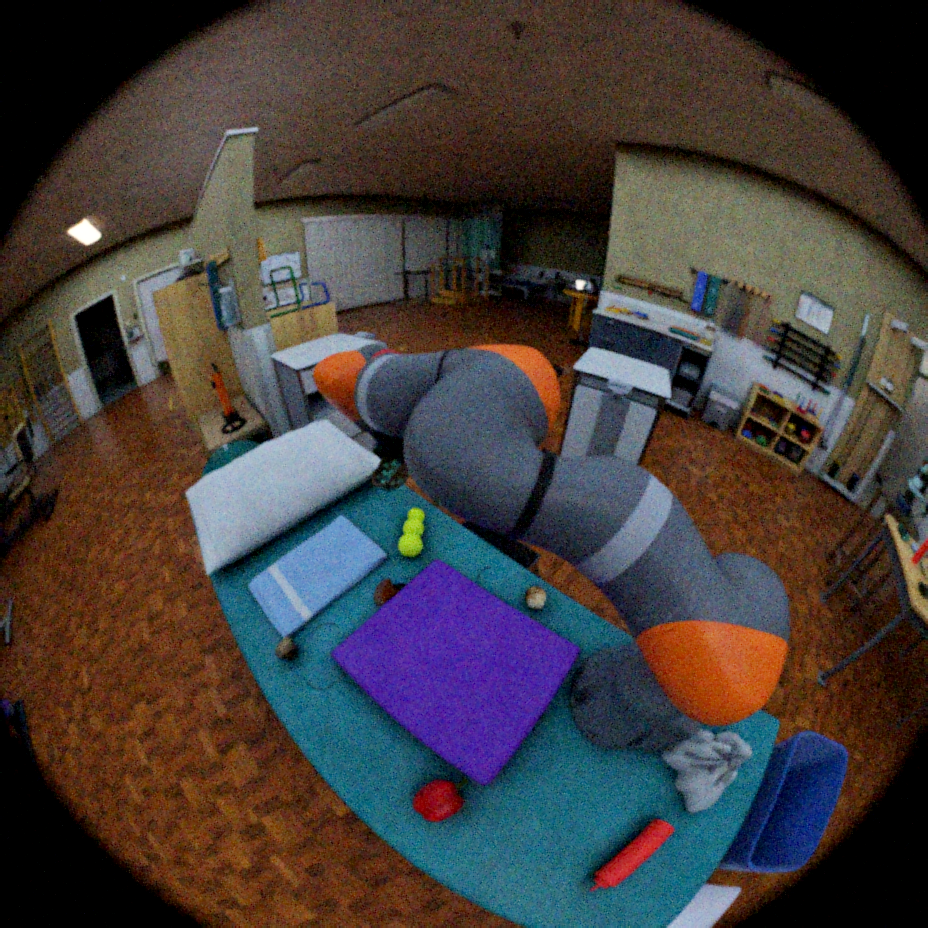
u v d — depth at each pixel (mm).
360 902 302
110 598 1019
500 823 333
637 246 2656
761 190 1308
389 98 1379
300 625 621
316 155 2475
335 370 550
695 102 712
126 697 650
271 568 723
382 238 6465
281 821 522
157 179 1186
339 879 376
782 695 790
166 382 3843
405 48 661
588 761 421
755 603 228
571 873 226
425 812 316
